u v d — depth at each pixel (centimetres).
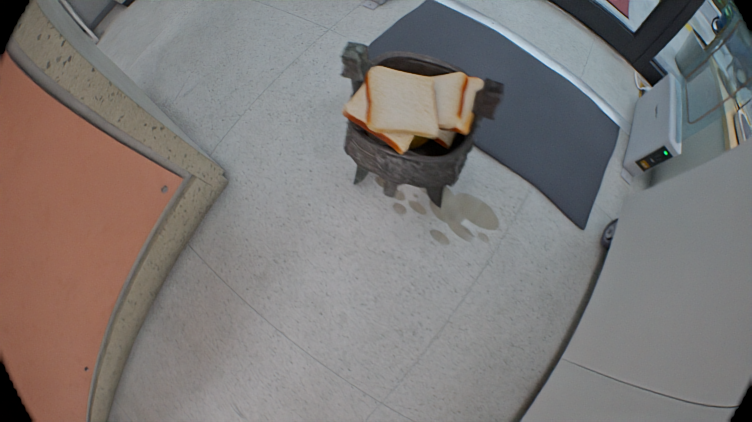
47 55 13.1
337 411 65.8
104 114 29.6
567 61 88.7
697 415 11.5
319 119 82.3
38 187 21.4
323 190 77.9
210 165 63.1
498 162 79.7
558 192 76.7
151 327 69.1
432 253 74.6
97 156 32.6
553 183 77.3
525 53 87.1
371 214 76.6
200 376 66.6
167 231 60.4
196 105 84.3
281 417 64.9
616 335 43.1
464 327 70.6
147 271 59.2
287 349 69.3
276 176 78.8
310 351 69.3
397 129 43.2
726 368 10.9
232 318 70.7
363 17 91.0
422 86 46.4
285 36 89.6
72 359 36.4
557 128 81.6
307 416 65.2
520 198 77.5
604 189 78.3
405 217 76.5
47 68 14.4
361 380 67.8
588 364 46.0
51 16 11.1
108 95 28.5
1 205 12.4
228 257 74.2
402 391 67.1
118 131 35.5
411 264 74.1
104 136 32.2
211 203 76.1
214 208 77.0
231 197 77.6
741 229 18.6
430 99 46.3
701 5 31.5
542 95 84.0
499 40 88.1
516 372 67.6
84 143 28.6
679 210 39.4
